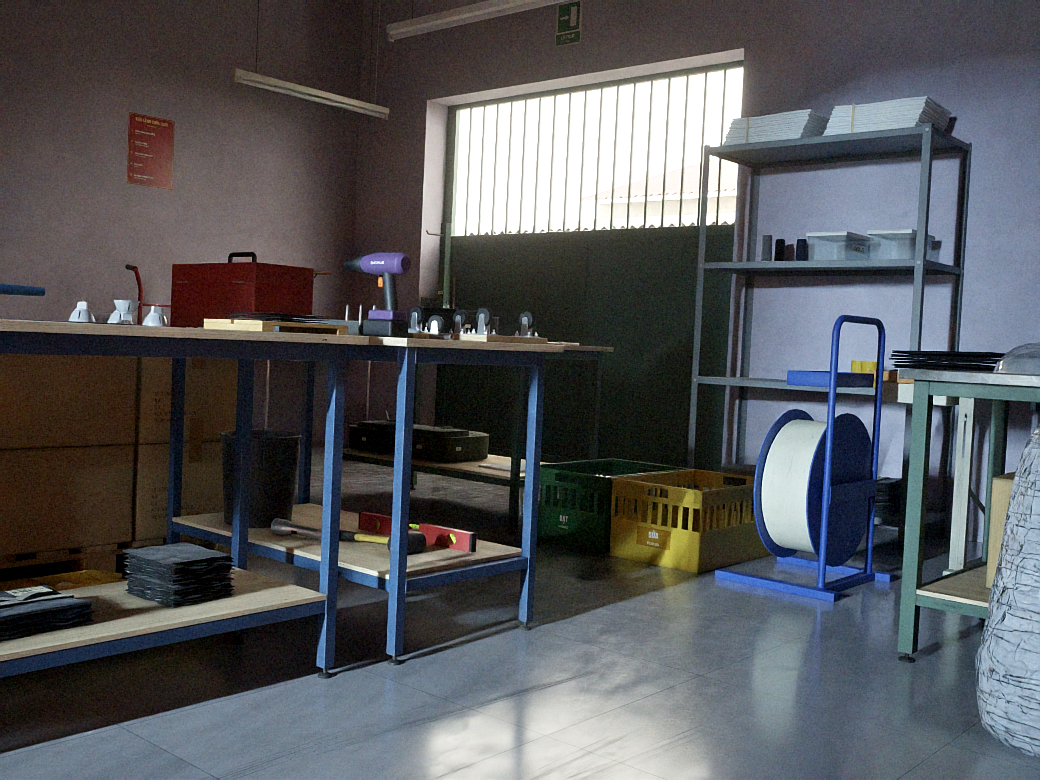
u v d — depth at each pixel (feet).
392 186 24.228
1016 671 7.194
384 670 8.384
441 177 23.955
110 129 20.446
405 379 8.414
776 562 13.484
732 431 18.476
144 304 20.313
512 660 8.806
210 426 11.260
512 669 8.563
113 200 20.580
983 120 15.717
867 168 16.881
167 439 10.895
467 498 17.707
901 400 12.935
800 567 13.237
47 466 9.969
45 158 19.547
